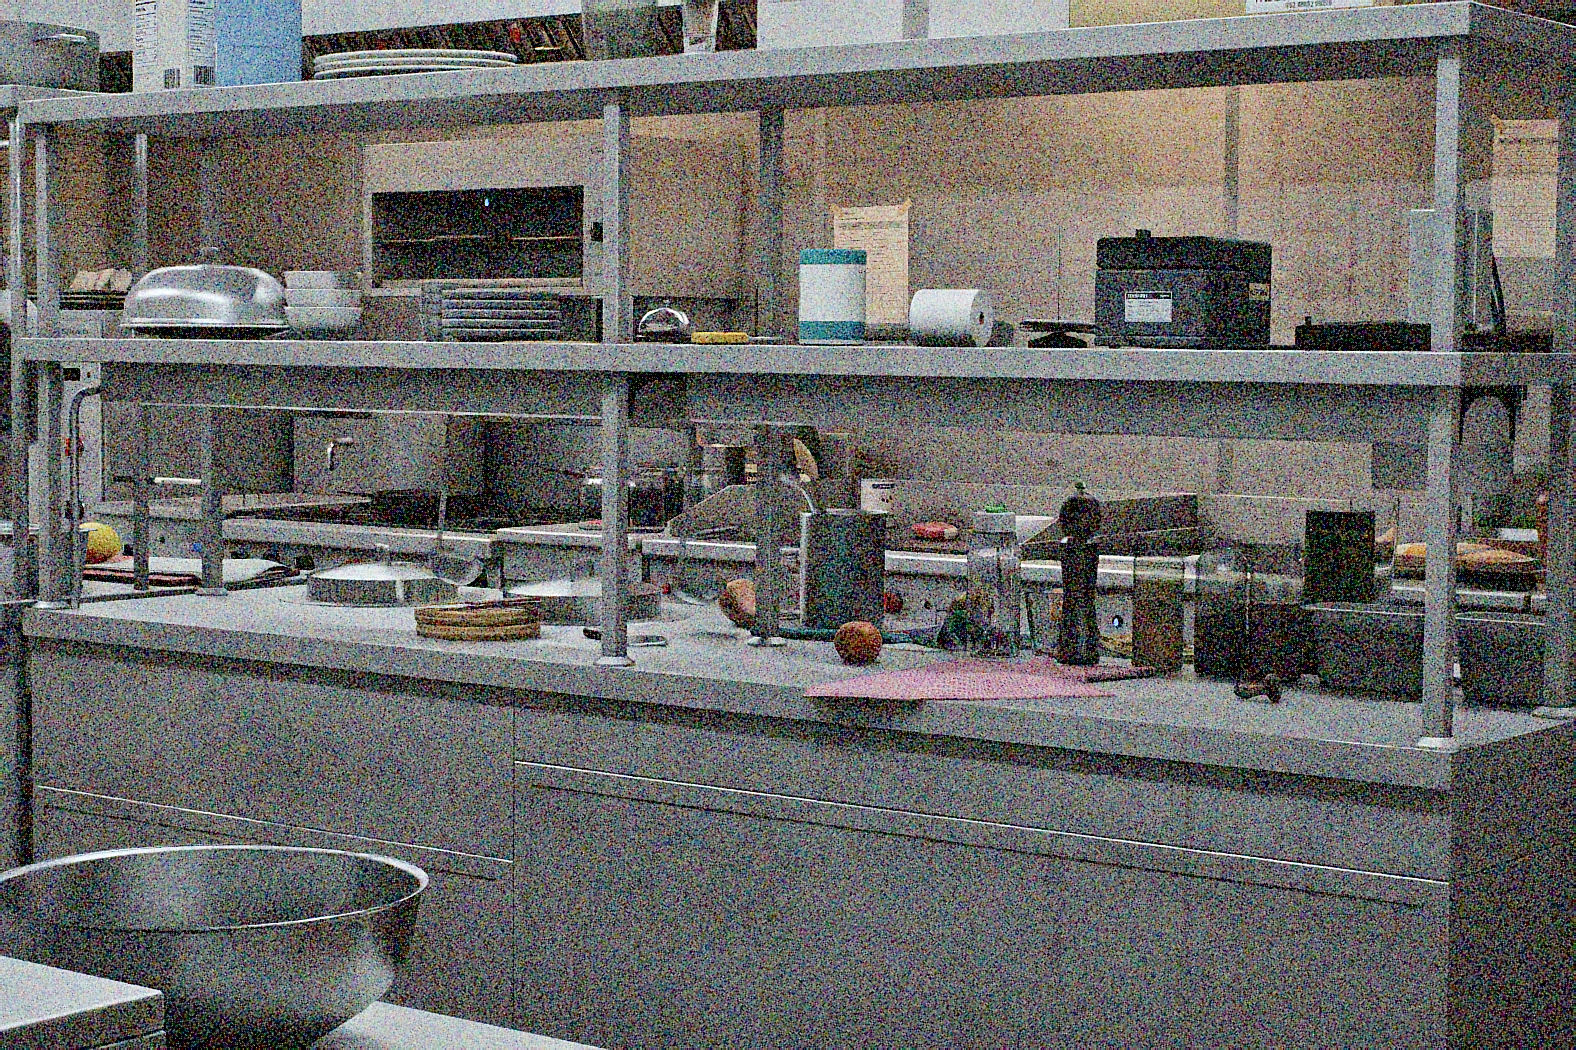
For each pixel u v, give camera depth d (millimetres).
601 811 3696
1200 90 6248
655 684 3612
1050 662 3611
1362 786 3037
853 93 3664
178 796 4196
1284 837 3096
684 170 6848
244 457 7594
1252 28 3060
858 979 3457
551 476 7186
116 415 7244
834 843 3470
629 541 6093
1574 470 3236
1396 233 5983
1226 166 6216
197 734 4164
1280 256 6149
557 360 3687
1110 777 3226
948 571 5603
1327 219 6078
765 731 3524
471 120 4176
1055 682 3482
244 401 4213
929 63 3315
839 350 3413
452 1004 3877
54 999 1368
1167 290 3331
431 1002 3901
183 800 4189
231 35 4231
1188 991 3180
